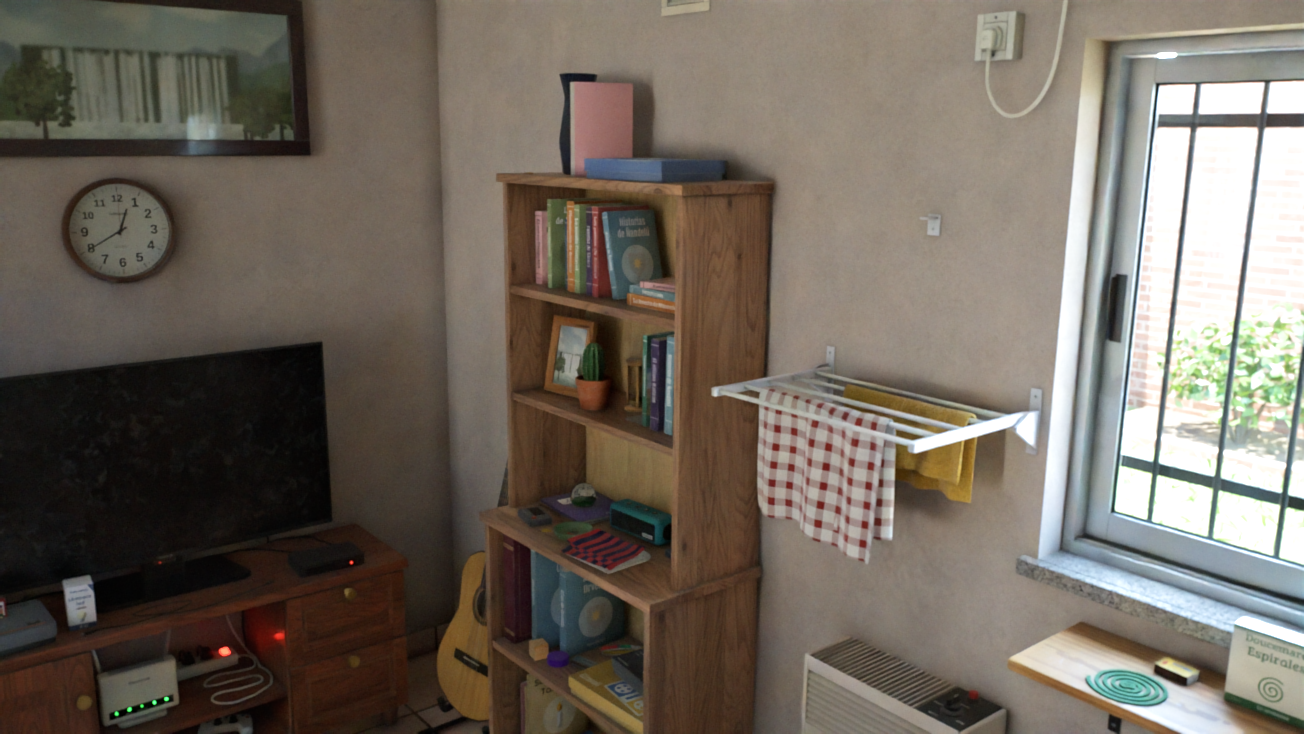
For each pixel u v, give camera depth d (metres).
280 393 3.071
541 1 2.917
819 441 1.928
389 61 3.301
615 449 2.871
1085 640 1.798
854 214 2.156
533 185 2.729
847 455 1.874
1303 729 1.532
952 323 2.005
